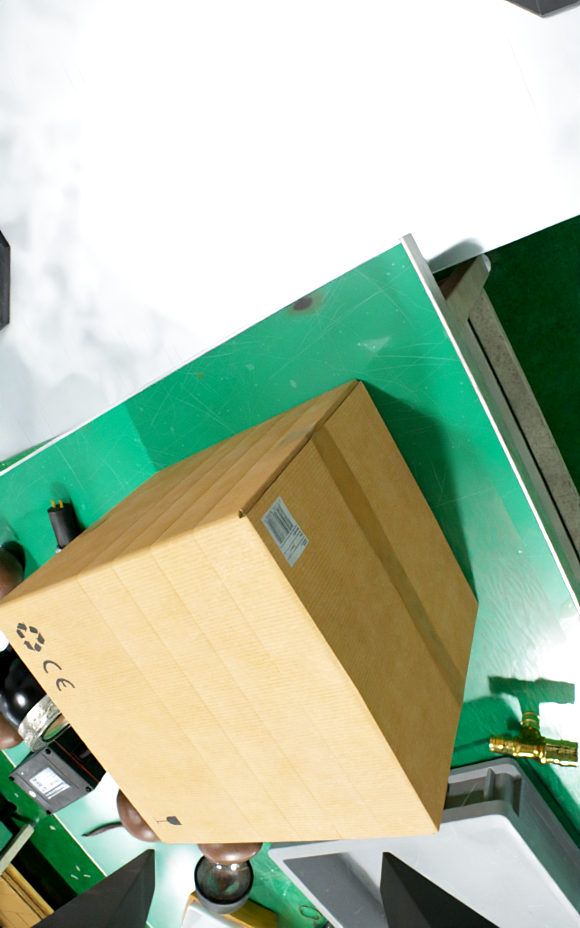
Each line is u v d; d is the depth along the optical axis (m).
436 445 0.440
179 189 0.543
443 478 0.448
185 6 0.475
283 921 0.790
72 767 0.725
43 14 0.516
